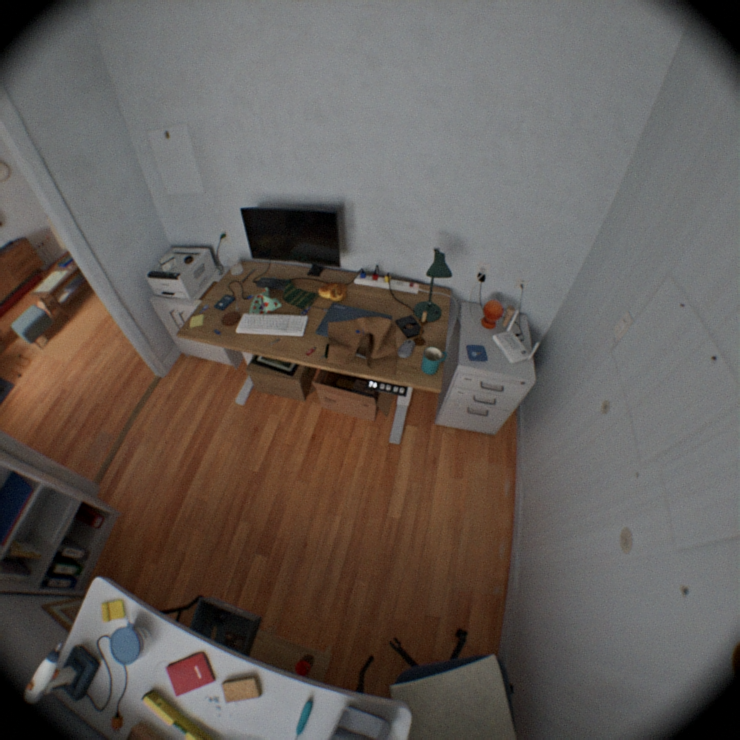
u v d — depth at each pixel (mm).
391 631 1220
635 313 900
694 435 550
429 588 1364
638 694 393
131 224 1532
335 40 848
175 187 1541
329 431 1958
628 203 940
